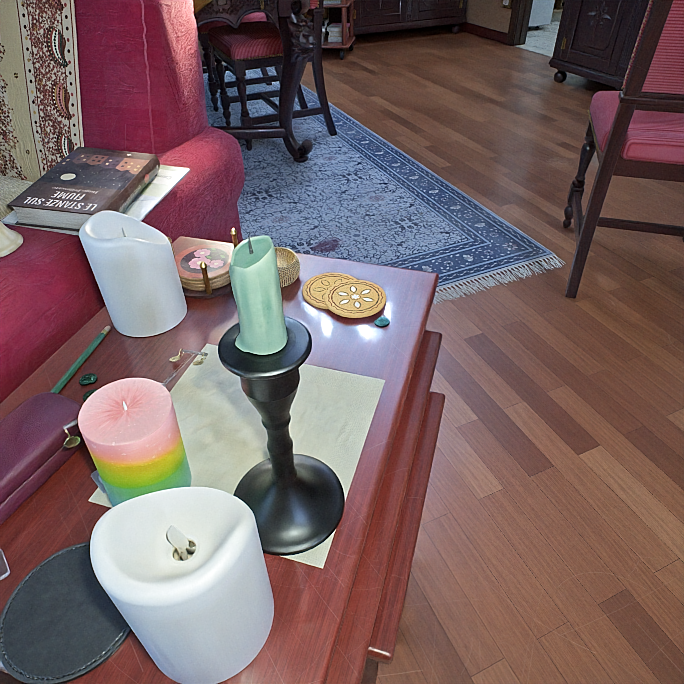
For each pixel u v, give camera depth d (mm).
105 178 832
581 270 1594
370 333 612
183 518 327
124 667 349
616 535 1031
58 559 403
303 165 2477
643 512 1068
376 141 2704
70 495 451
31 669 345
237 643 321
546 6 4743
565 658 867
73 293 735
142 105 949
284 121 2406
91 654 352
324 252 1865
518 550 1011
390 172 2397
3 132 1026
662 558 994
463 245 1886
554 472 1146
